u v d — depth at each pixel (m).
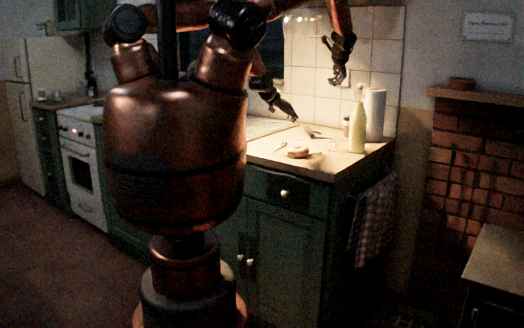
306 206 1.444
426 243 1.769
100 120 2.271
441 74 1.583
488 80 1.465
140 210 0.928
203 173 0.902
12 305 1.939
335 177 1.336
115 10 0.990
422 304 1.856
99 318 1.887
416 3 1.575
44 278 2.198
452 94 1.457
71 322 1.845
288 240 1.544
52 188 3.107
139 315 1.220
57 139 2.814
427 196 1.718
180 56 2.775
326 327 1.564
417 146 1.728
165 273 1.075
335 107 1.948
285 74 2.094
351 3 1.765
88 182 2.992
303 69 2.014
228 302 1.136
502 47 1.399
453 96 1.457
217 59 0.913
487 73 1.461
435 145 1.649
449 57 1.544
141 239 2.305
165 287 1.092
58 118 2.728
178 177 0.885
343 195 1.420
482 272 1.031
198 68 0.952
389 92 1.747
